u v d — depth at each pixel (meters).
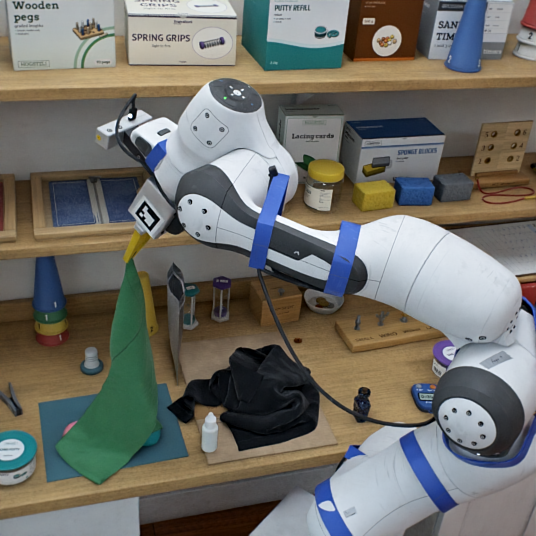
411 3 1.454
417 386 1.668
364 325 1.826
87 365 1.639
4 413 1.529
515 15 1.722
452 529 1.798
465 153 1.892
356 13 1.447
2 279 1.724
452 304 0.865
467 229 1.951
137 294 1.297
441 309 0.873
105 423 1.423
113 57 1.341
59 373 1.638
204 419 1.553
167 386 1.632
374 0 1.428
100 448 1.446
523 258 1.855
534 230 1.975
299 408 1.523
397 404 1.643
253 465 1.470
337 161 1.685
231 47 1.385
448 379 0.872
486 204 1.686
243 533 2.293
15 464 1.360
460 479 0.970
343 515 1.055
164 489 1.433
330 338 1.813
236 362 1.638
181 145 1.015
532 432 0.924
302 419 1.542
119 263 1.787
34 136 1.566
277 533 1.474
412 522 1.066
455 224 2.008
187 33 1.355
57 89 1.254
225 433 1.526
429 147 1.713
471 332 0.872
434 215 1.625
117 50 1.427
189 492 2.268
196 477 1.439
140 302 1.313
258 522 2.330
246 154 0.974
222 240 0.935
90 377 1.635
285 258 0.908
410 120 1.763
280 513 1.514
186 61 1.382
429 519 1.826
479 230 1.952
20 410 1.523
